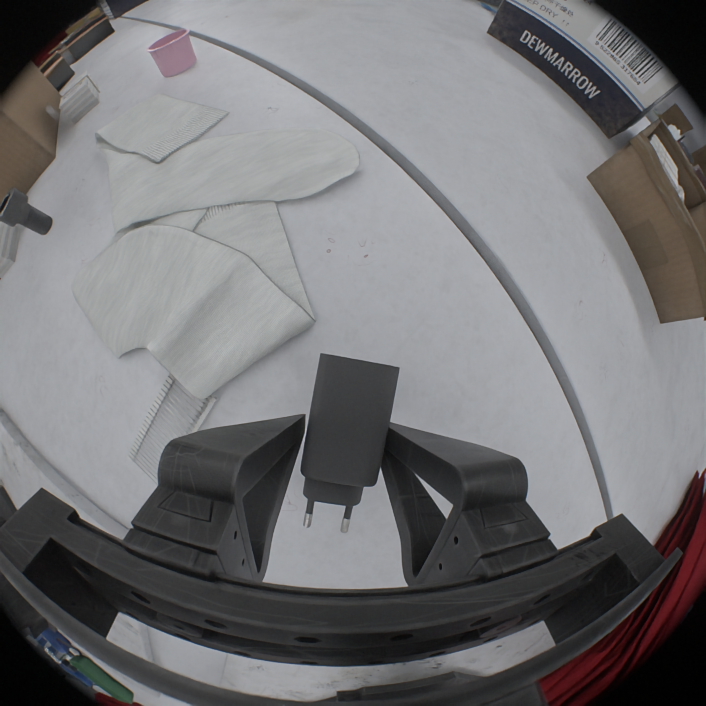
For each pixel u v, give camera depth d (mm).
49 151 115
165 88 140
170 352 108
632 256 162
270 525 72
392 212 144
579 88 154
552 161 159
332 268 140
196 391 119
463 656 114
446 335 142
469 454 63
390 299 141
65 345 125
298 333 130
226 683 99
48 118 102
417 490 88
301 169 135
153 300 127
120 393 128
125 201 121
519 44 162
